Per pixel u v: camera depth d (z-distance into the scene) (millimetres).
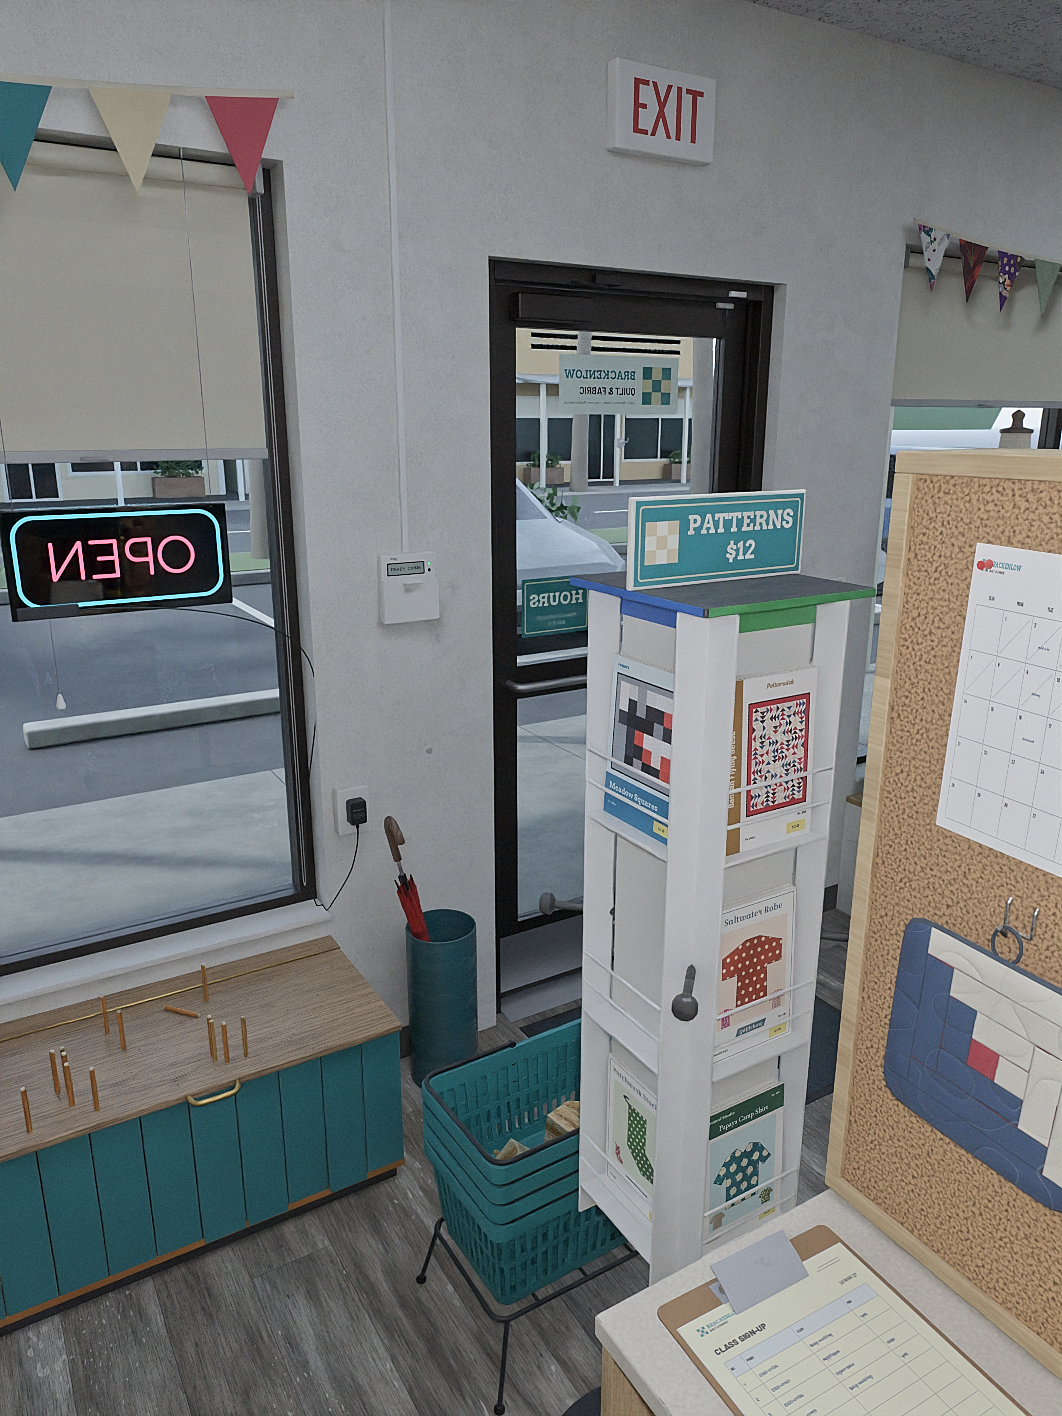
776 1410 881
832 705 1228
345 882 2575
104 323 2097
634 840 1250
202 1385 1894
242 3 2030
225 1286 2110
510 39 2333
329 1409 1849
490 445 2609
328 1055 2202
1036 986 847
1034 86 3270
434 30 2239
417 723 2635
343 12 2132
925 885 962
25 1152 1877
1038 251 3472
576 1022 2151
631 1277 2134
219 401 2252
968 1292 979
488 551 2624
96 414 2130
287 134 2132
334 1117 2250
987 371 3585
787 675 1199
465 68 2295
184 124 2027
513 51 2344
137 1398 1869
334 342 2287
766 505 1255
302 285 2221
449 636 2623
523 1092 2094
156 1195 2065
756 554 1266
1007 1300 948
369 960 2731
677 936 1233
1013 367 3654
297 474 2349
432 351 2414
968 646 883
